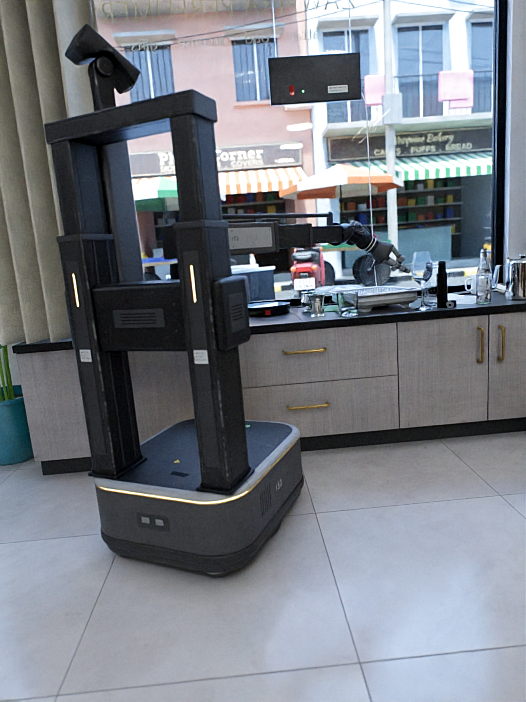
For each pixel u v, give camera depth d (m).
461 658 0.997
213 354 1.162
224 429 1.200
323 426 2.016
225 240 1.196
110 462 1.365
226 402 1.208
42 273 1.668
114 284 1.298
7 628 1.181
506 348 1.992
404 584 1.227
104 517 1.373
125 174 1.385
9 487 1.965
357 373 1.981
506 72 2.351
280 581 1.274
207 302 1.139
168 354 1.927
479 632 1.059
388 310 2.056
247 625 1.131
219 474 1.227
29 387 1.924
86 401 1.351
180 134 1.095
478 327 1.962
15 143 1.677
